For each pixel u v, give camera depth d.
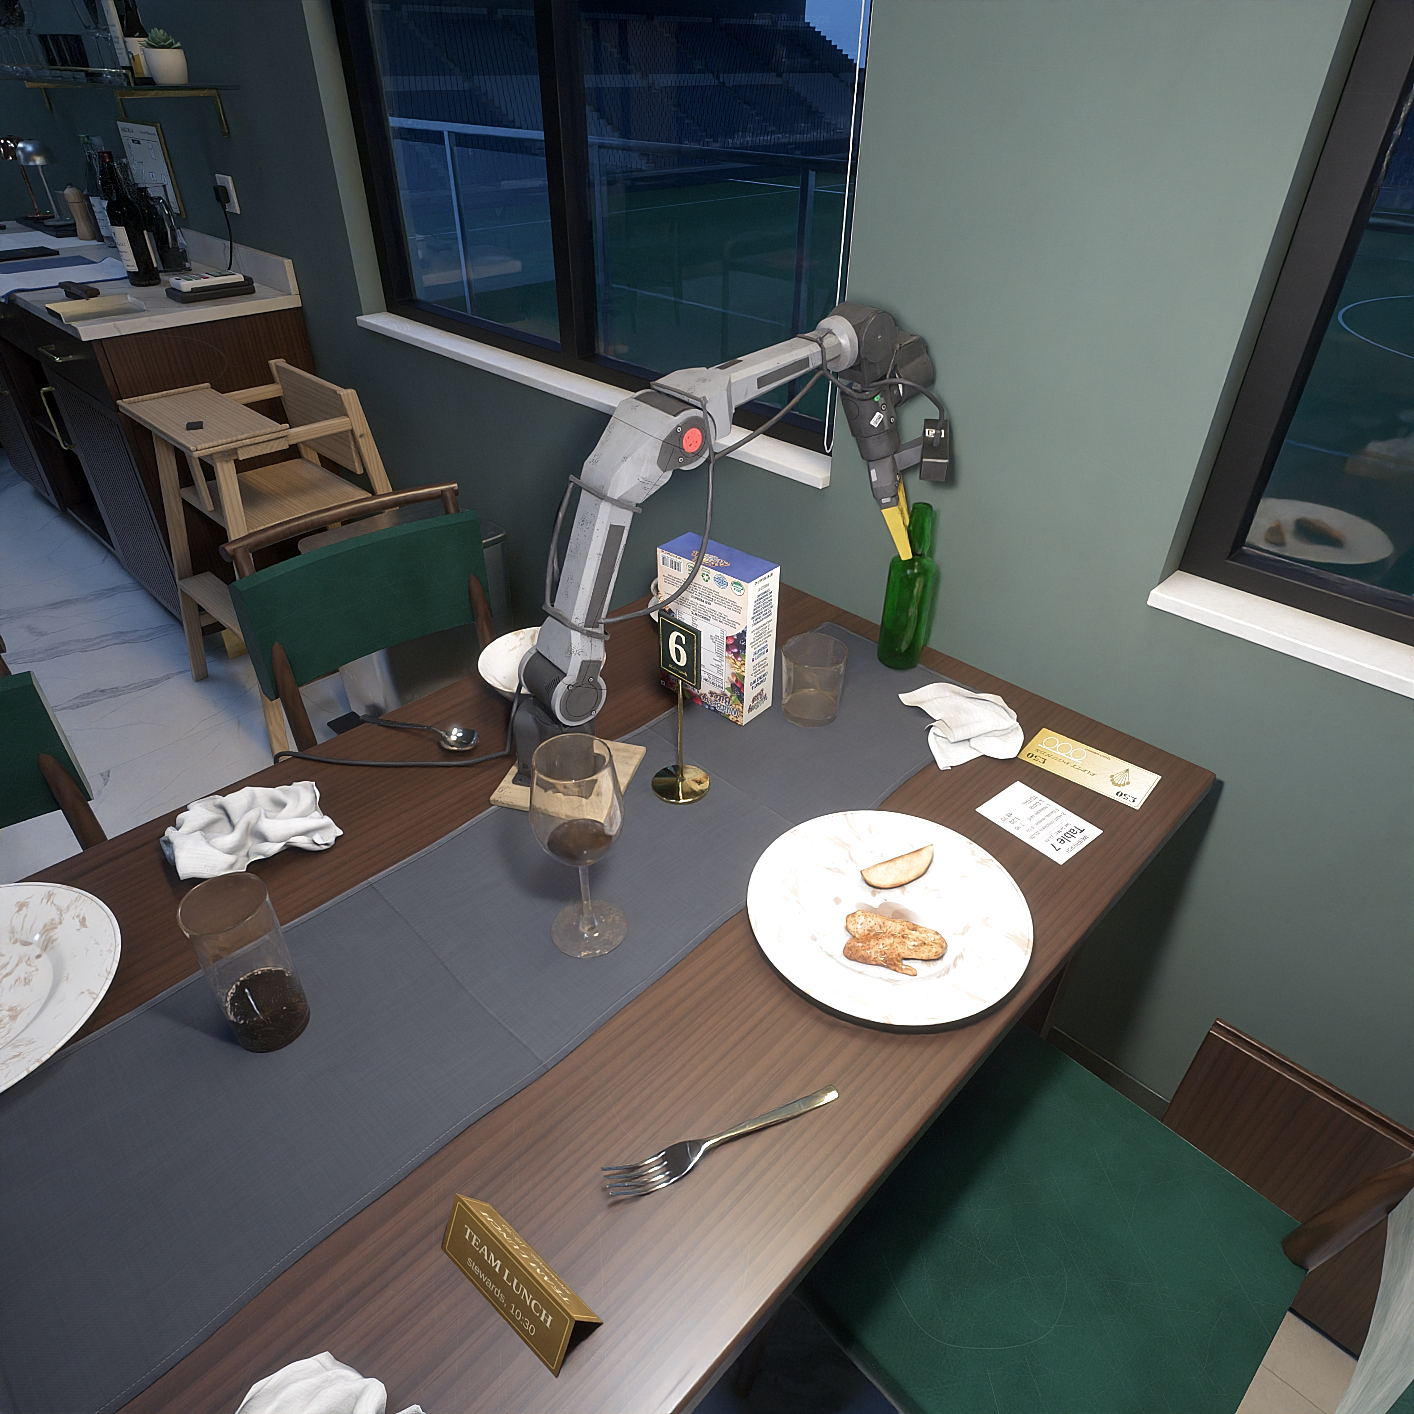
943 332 1.169
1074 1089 1.059
